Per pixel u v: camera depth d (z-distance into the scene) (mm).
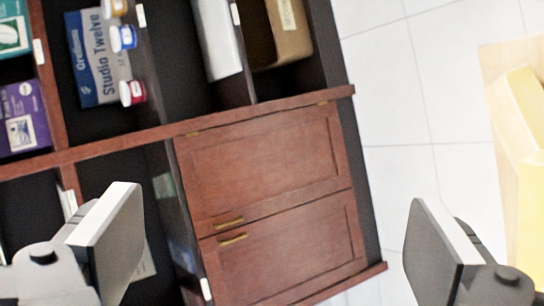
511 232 526
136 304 1805
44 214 1643
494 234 1437
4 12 1348
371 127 1856
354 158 1914
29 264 81
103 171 1748
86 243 92
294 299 1762
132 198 119
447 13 1388
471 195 1491
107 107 1753
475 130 1415
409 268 123
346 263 1878
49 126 1386
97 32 1651
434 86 1520
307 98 1770
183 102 1896
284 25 1778
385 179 1859
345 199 1869
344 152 1865
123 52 1696
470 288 80
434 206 117
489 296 78
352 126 1909
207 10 1771
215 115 1599
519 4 1161
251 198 1683
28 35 1394
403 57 1608
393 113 1727
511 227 525
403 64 1617
